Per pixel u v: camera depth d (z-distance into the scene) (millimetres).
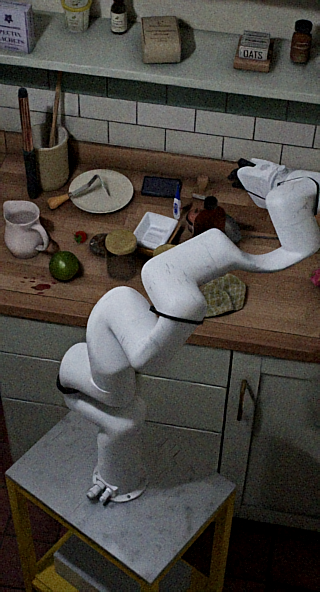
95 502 2276
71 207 2655
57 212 2642
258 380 2474
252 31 2315
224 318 2408
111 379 1942
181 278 1788
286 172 1931
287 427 2608
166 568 2184
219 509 2296
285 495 2847
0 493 3107
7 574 2928
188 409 2618
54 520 3047
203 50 2348
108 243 2420
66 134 2625
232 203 2675
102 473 2246
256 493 2867
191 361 2470
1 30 2301
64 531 3023
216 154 2675
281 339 2368
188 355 2455
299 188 1831
